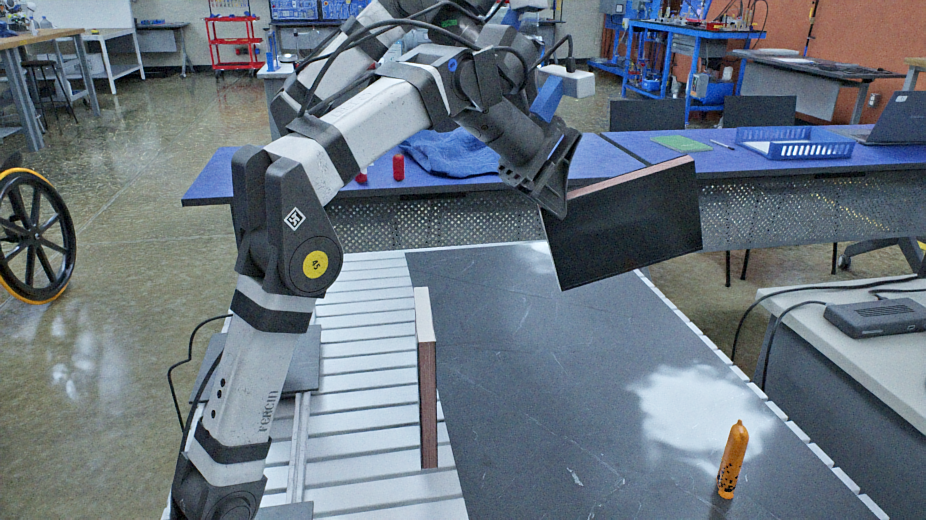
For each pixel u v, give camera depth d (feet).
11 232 8.301
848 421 3.482
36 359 7.387
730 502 2.484
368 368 3.341
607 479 2.602
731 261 10.171
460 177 6.196
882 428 3.242
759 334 8.060
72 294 8.932
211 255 10.236
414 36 11.335
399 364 3.379
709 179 7.102
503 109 2.202
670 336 3.658
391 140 1.888
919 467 3.023
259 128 18.955
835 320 3.640
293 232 1.649
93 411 6.510
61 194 13.101
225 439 1.788
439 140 7.024
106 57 23.818
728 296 9.035
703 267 9.949
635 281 4.325
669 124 9.772
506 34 2.142
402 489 2.547
